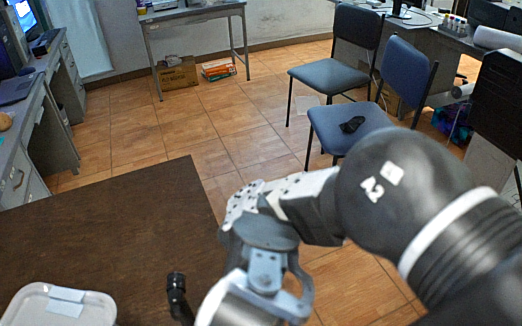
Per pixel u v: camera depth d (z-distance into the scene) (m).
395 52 1.477
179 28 3.174
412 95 1.382
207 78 3.113
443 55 2.240
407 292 1.399
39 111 1.520
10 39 1.652
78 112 2.577
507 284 0.131
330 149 1.478
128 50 3.092
